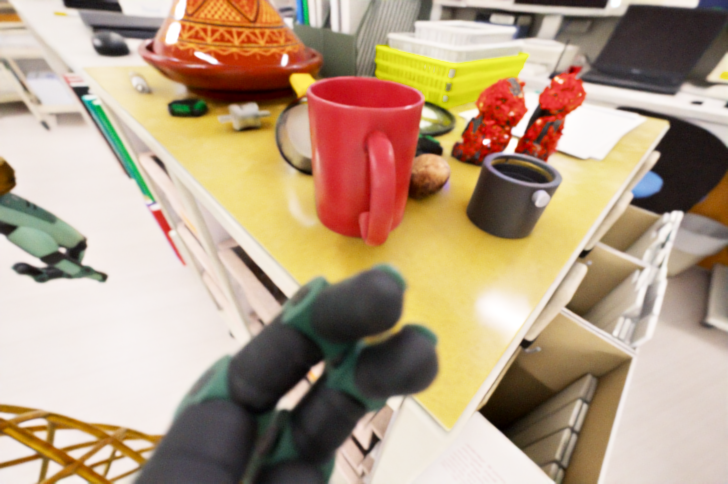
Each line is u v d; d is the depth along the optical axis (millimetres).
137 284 1289
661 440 969
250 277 384
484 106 300
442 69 478
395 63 563
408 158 195
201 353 1072
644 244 516
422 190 259
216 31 401
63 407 921
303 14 599
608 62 1413
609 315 405
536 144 346
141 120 372
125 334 1110
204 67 387
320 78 618
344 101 222
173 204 680
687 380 1134
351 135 169
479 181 236
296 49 464
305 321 50
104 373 1000
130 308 1196
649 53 1331
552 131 335
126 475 549
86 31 798
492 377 155
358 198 200
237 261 404
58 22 855
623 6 1402
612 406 293
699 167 923
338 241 222
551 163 362
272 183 279
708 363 1197
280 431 53
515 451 248
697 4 1362
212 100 456
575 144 407
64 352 1047
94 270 339
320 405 52
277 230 227
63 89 2352
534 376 444
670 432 990
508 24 1763
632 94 1177
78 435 869
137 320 1157
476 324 173
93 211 1650
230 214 243
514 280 203
